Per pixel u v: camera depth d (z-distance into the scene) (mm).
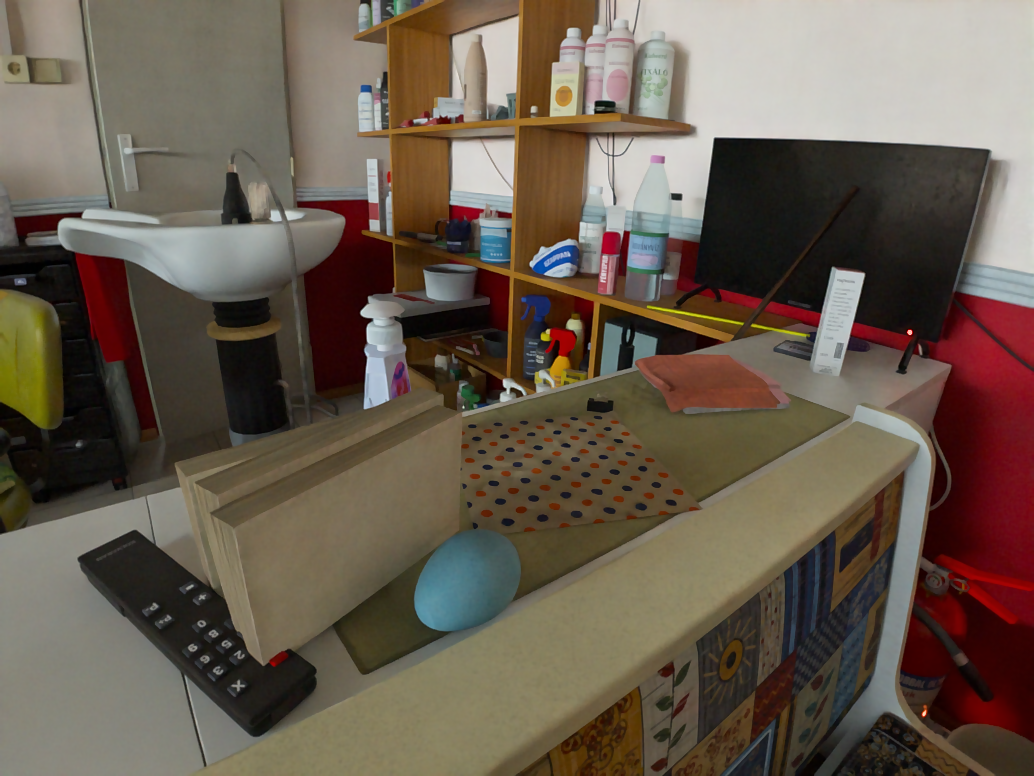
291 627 310
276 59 1980
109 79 1632
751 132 1189
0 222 1419
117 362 1851
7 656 306
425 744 260
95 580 358
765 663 433
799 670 485
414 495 375
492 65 1859
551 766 291
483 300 2124
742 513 456
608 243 1268
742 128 1204
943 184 829
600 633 332
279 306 2300
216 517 267
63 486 1821
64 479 1707
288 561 295
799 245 1051
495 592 335
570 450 588
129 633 334
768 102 1141
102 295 1560
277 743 255
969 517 988
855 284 793
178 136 1834
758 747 459
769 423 673
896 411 790
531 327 1630
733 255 1173
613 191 1525
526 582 400
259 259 1246
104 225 1109
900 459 553
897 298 927
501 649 318
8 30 1475
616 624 339
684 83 1294
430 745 260
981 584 987
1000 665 976
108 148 1695
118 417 1772
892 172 887
